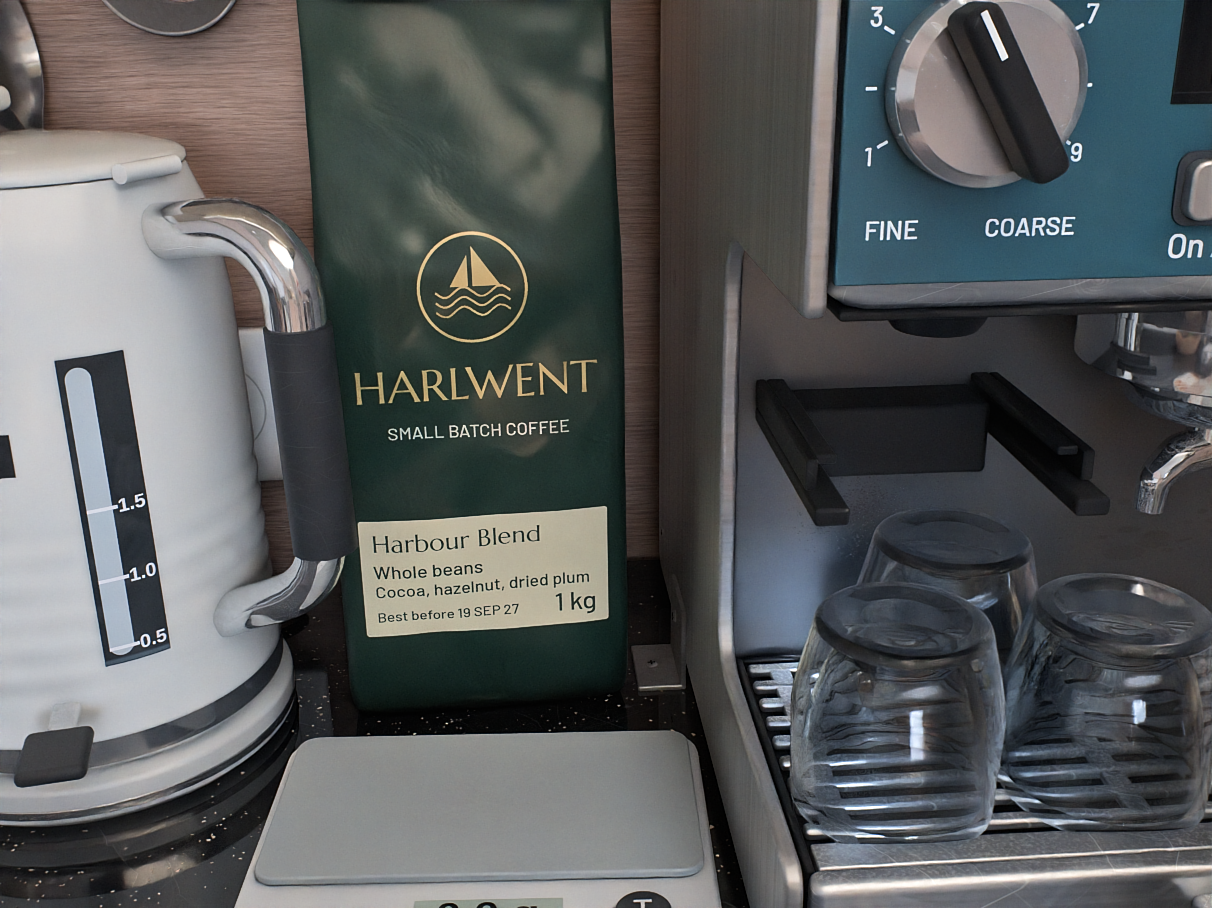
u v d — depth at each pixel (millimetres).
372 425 523
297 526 478
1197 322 375
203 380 496
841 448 448
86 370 456
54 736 466
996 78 276
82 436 461
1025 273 319
